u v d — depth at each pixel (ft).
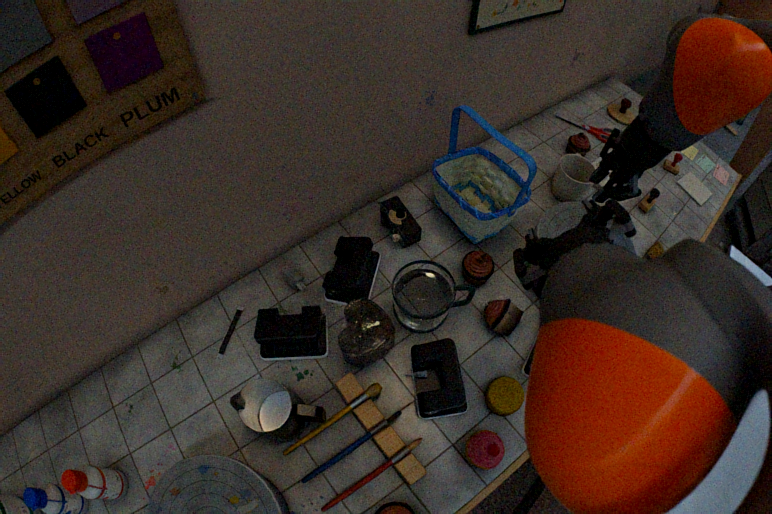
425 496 1.760
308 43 1.545
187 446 1.843
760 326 0.397
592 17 2.768
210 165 1.684
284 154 1.946
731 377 0.437
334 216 2.632
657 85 1.333
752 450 1.770
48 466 1.644
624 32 3.348
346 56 1.727
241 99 1.544
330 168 2.257
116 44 0.982
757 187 5.652
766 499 0.262
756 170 7.672
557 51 2.845
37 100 0.898
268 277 2.444
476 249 2.582
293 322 2.241
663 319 0.505
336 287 2.206
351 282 2.189
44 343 1.601
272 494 1.416
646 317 0.524
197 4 1.116
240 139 1.695
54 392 1.867
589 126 3.328
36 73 0.839
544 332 0.752
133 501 1.630
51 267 1.390
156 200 1.603
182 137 1.479
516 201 2.214
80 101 1.021
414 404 2.030
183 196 1.698
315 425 1.955
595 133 3.277
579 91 3.693
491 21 2.087
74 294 1.581
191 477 1.423
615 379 0.502
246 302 2.344
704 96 1.113
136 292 1.886
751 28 1.046
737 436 1.842
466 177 2.779
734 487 1.655
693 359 0.453
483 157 2.650
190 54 1.243
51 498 1.309
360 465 1.845
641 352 0.497
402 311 2.021
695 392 0.439
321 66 1.683
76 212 1.333
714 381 0.438
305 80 1.688
